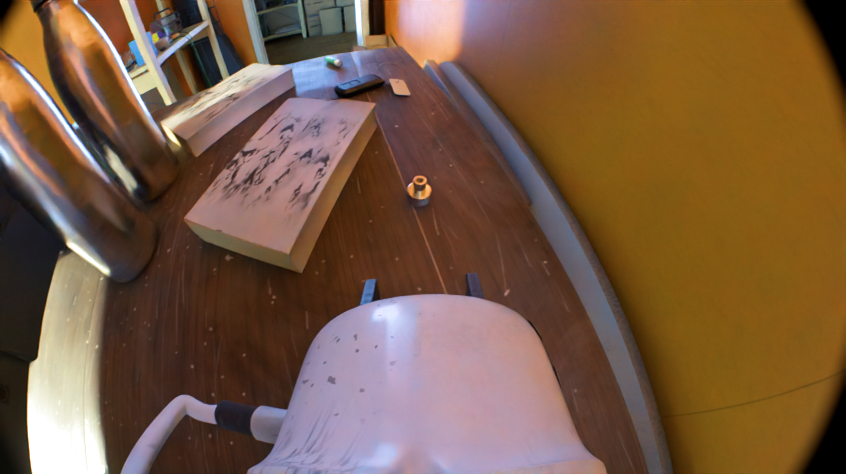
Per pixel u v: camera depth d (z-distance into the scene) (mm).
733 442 79
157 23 755
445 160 249
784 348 59
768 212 78
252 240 164
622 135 204
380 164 244
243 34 1537
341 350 60
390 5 1089
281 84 319
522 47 315
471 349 55
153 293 165
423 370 51
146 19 807
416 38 804
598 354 152
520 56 327
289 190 188
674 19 105
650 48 140
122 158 164
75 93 96
